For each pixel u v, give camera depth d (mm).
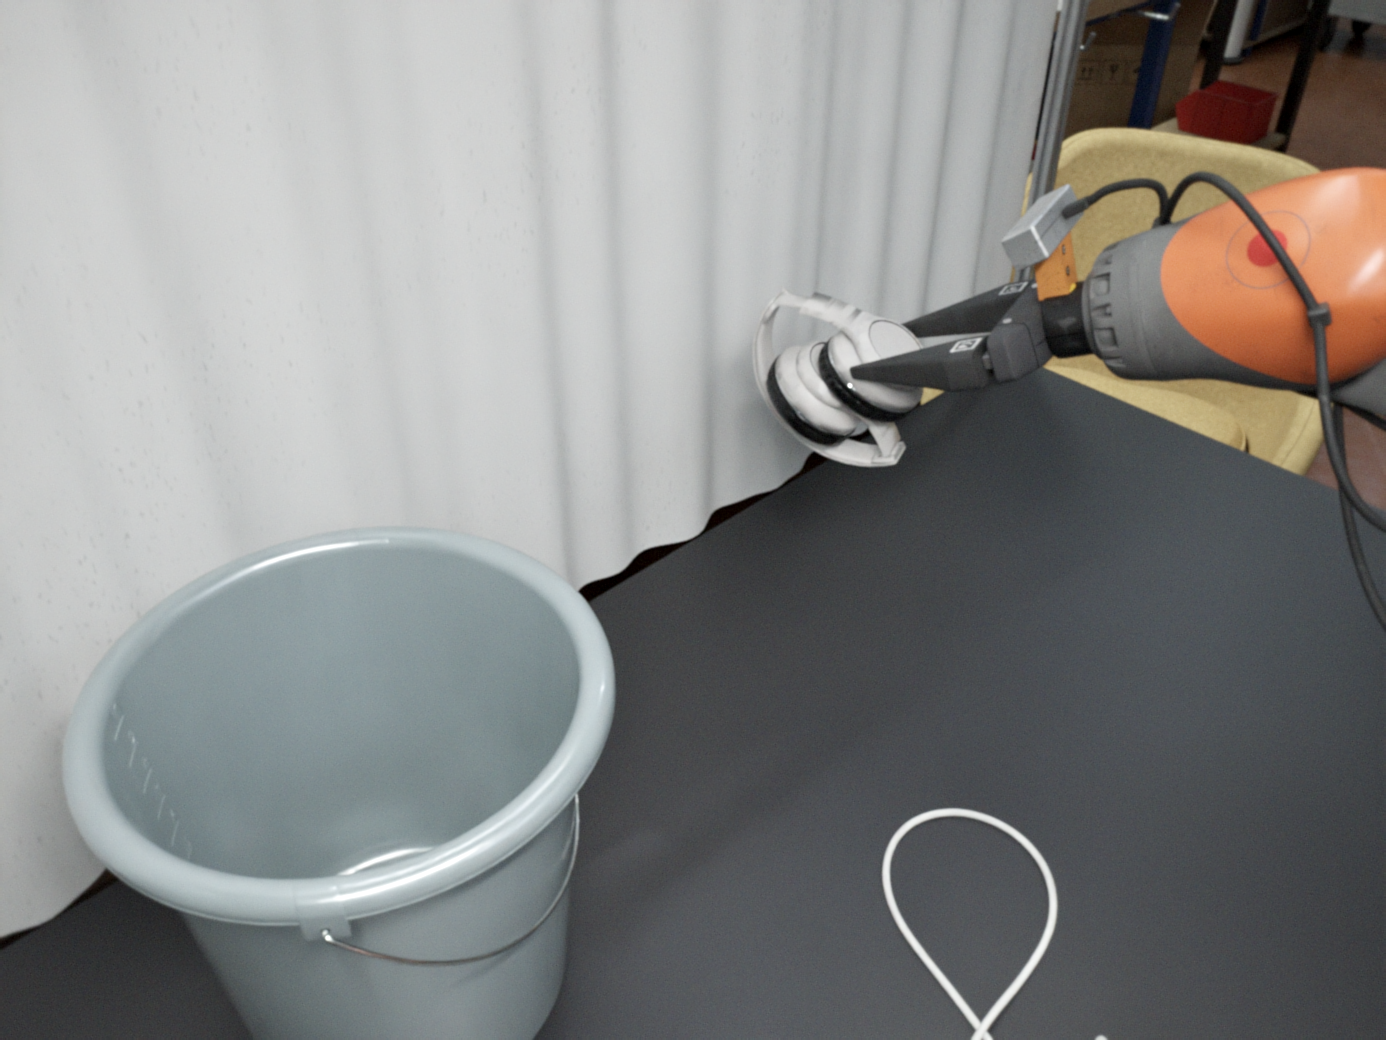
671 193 996
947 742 1002
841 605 1137
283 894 560
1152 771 978
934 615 1126
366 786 870
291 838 847
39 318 694
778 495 1274
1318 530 1232
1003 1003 809
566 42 864
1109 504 1265
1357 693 1049
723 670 1067
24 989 821
